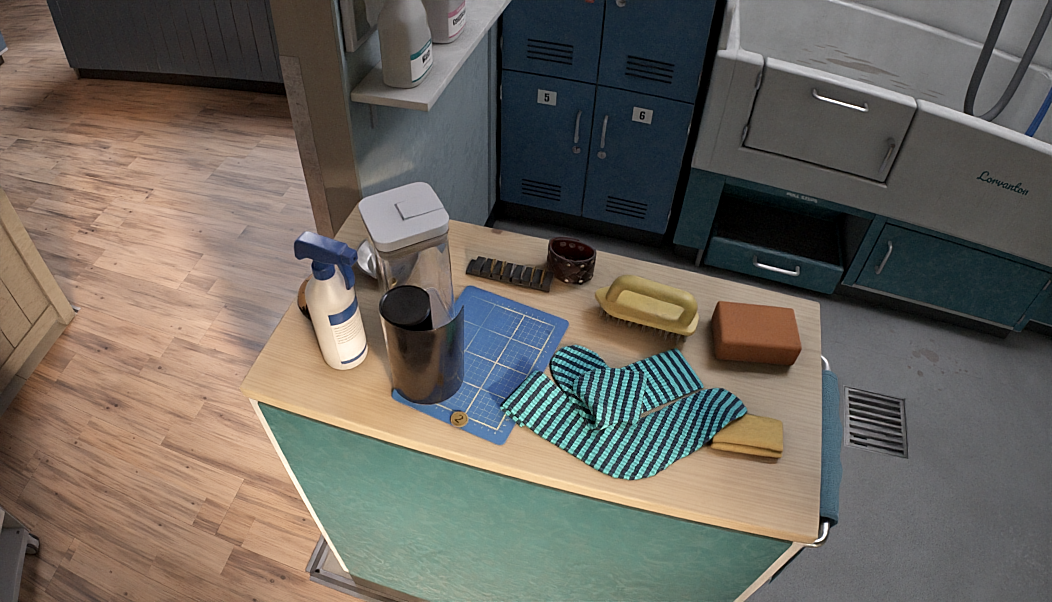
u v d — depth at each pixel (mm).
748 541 833
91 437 1851
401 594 1545
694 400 927
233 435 1888
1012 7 1867
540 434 892
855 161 1831
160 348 2093
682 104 1926
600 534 933
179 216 2535
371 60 1176
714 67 1777
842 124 1760
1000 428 1908
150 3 2835
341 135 1195
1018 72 1919
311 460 1041
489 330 1010
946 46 2054
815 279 2227
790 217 2323
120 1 2862
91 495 1721
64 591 1516
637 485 847
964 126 1610
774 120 1829
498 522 1001
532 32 1893
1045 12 1726
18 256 1868
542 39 1901
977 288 2002
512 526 998
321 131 1201
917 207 1863
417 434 893
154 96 3192
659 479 852
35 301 1986
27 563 1554
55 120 3096
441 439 889
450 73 1175
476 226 1165
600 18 1797
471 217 2158
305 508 1747
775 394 941
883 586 1583
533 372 943
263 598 1569
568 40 1880
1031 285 1903
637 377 930
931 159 1728
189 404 1953
